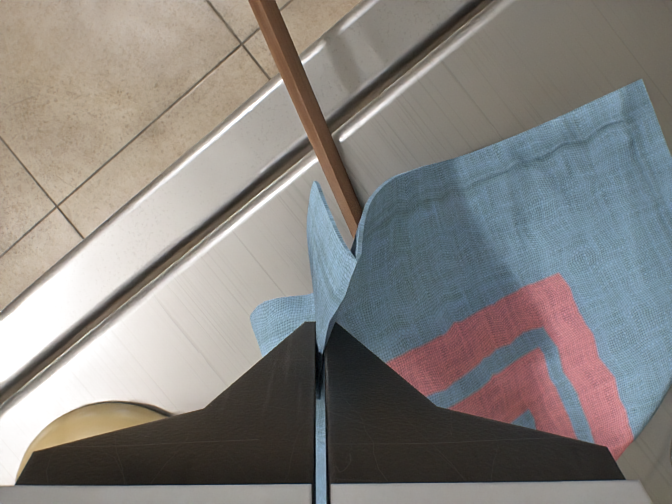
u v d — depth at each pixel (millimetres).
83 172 988
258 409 93
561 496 72
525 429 87
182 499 72
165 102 958
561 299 187
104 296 245
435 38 221
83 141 981
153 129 966
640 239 187
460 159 181
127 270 243
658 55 181
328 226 116
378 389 100
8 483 226
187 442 84
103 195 990
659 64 182
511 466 79
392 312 147
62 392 218
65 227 1005
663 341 182
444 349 157
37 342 251
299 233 201
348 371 107
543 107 187
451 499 71
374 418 90
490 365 169
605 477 77
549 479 77
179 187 235
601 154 186
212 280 206
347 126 195
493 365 170
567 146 187
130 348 213
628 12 181
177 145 966
